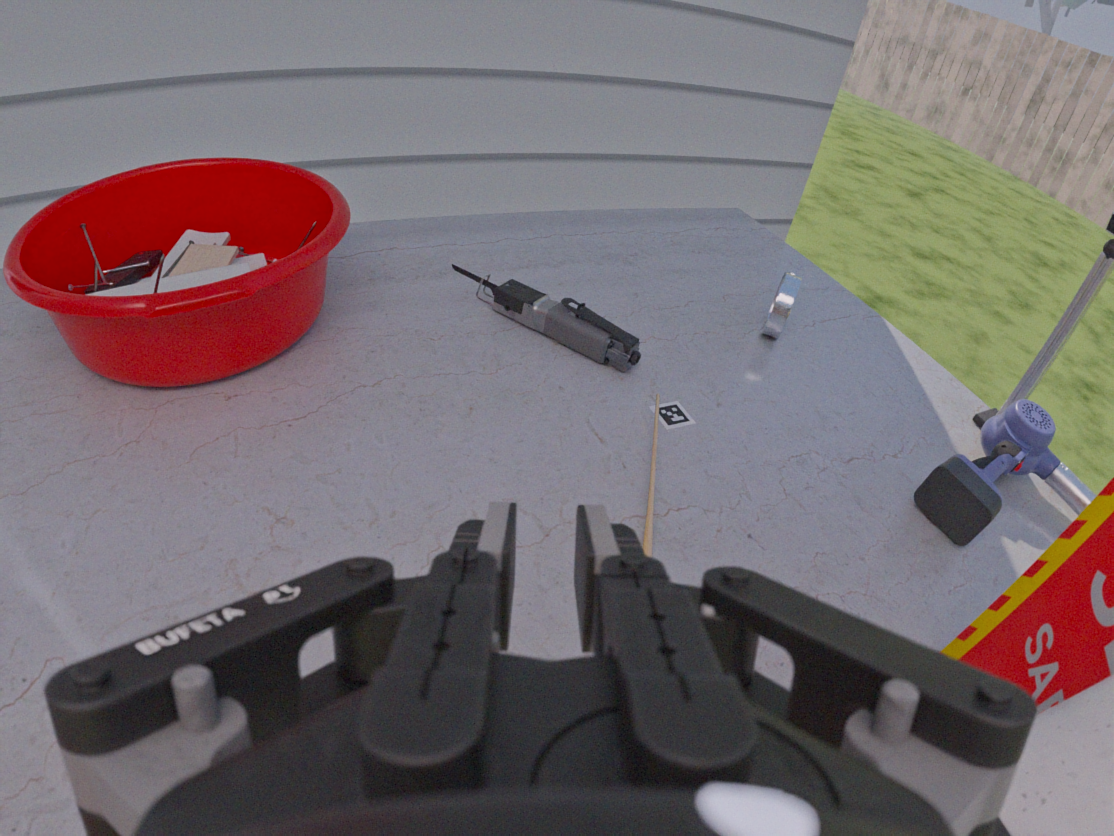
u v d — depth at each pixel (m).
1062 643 0.323
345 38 0.843
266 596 0.092
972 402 0.844
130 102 0.765
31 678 0.373
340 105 0.909
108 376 0.591
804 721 0.089
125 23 0.693
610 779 0.058
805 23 1.125
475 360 0.733
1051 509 0.688
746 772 0.053
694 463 0.656
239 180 0.778
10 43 0.639
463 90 0.975
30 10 0.627
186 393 0.619
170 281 0.659
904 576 0.576
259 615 0.087
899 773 0.067
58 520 0.476
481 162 1.077
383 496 0.561
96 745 0.061
